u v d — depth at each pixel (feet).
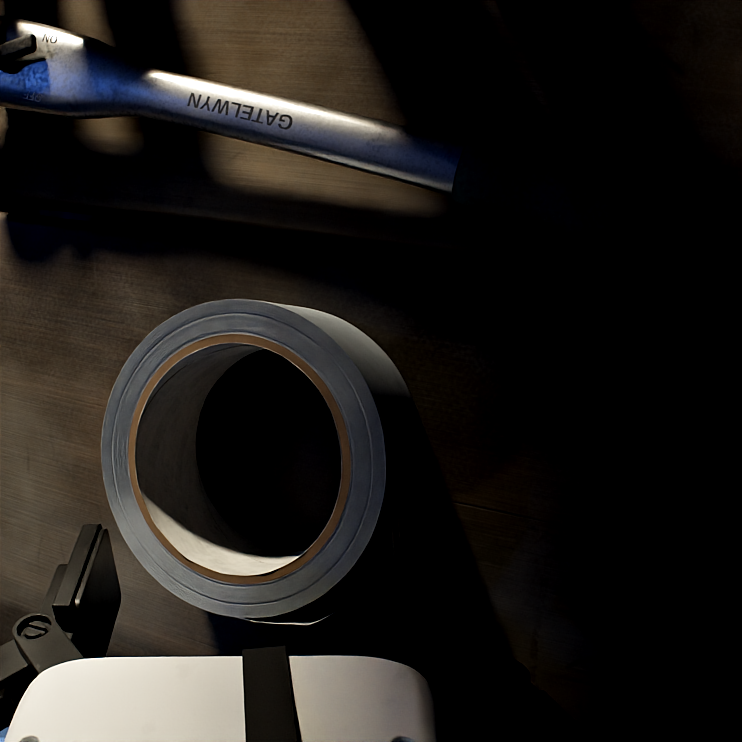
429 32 1.080
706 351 0.975
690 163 0.978
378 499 0.949
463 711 0.743
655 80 0.990
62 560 1.264
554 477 1.032
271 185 1.150
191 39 1.192
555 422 1.032
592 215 0.928
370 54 1.106
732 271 0.884
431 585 0.824
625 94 1.002
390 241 1.103
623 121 1.003
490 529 1.057
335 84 1.121
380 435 0.948
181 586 1.029
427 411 1.083
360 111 1.110
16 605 1.295
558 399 1.031
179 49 1.198
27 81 1.161
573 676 1.023
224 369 1.163
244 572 1.016
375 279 1.105
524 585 1.043
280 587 0.987
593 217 0.927
